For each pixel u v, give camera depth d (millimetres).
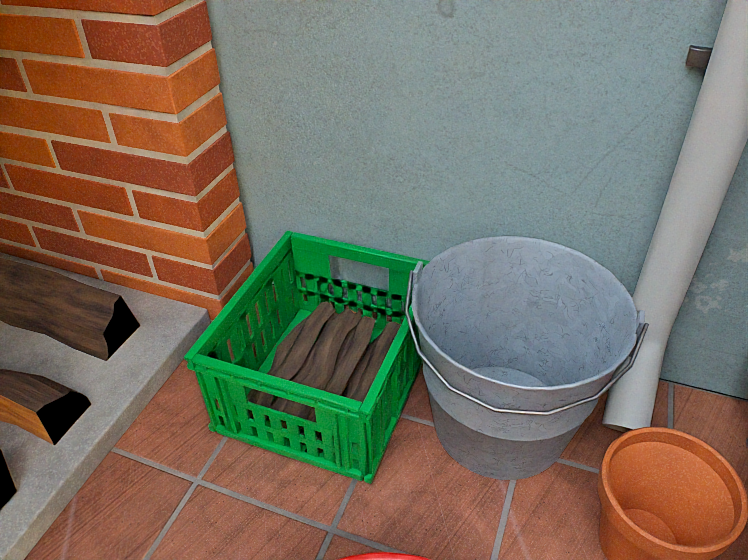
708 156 657
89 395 913
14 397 815
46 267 1152
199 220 928
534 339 930
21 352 982
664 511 770
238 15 840
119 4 736
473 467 839
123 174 925
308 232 1049
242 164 1007
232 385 811
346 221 1003
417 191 917
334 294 1042
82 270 1129
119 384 929
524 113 783
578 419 745
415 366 972
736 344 880
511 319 927
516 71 753
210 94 882
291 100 896
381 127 871
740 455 857
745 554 746
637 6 658
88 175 961
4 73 883
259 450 883
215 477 849
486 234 921
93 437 854
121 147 895
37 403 808
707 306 859
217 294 1024
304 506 814
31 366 959
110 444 879
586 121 760
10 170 1021
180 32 782
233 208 1014
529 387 652
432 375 764
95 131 891
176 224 953
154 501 822
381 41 791
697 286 845
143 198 943
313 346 992
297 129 925
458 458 850
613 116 744
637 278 873
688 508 737
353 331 1017
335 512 807
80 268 1127
